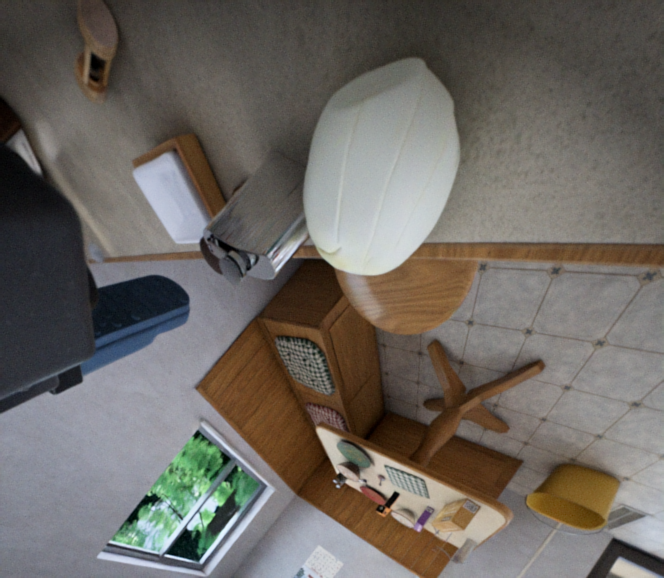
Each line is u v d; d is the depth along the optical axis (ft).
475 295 3.358
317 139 0.536
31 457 3.371
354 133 0.482
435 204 0.550
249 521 7.688
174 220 1.241
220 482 6.458
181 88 0.825
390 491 4.649
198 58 0.729
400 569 6.700
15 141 1.470
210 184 1.021
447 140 0.483
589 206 0.532
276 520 8.665
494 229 0.661
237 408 5.227
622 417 3.389
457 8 0.437
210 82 0.763
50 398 3.202
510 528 6.041
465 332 3.859
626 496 4.318
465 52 0.470
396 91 0.445
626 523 4.766
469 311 3.573
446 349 4.306
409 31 0.487
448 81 0.511
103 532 4.649
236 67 0.697
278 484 7.712
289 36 0.589
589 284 2.579
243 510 7.687
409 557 6.660
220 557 7.655
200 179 0.982
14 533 3.671
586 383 3.350
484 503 2.934
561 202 0.552
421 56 0.504
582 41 0.394
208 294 3.828
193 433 4.899
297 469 7.891
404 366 5.231
